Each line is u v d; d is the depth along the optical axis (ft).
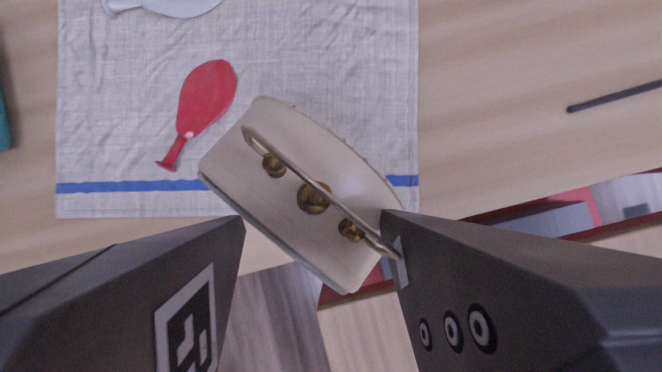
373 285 1.063
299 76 0.899
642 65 0.836
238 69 0.915
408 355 0.924
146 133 0.927
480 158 0.858
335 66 0.893
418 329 0.270
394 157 0.872
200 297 0.237
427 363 0.251
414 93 0.873
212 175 0.393
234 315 3.536
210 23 0.927
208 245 0.262
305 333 3.469
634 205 3.267
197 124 0.884
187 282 0.216
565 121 0.845
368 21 0.891
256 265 0.892
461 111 0.866
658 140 0.826
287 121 0.396
